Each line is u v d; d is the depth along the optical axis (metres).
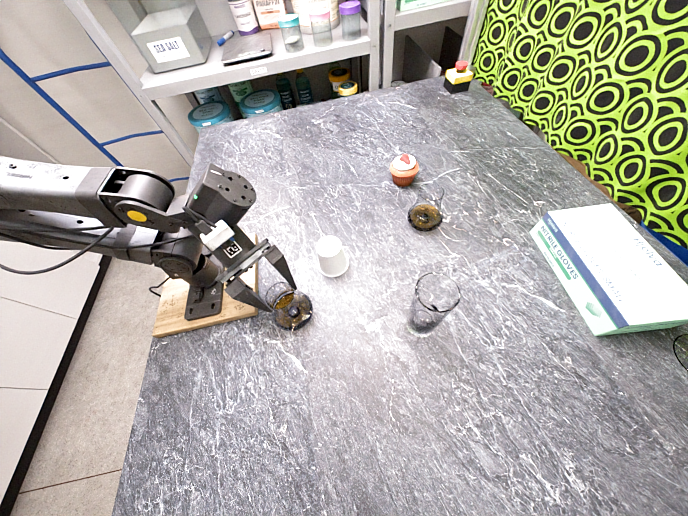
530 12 0.660
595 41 0.547
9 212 0.331
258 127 0.906
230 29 1.108
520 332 0.436
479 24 0.817
